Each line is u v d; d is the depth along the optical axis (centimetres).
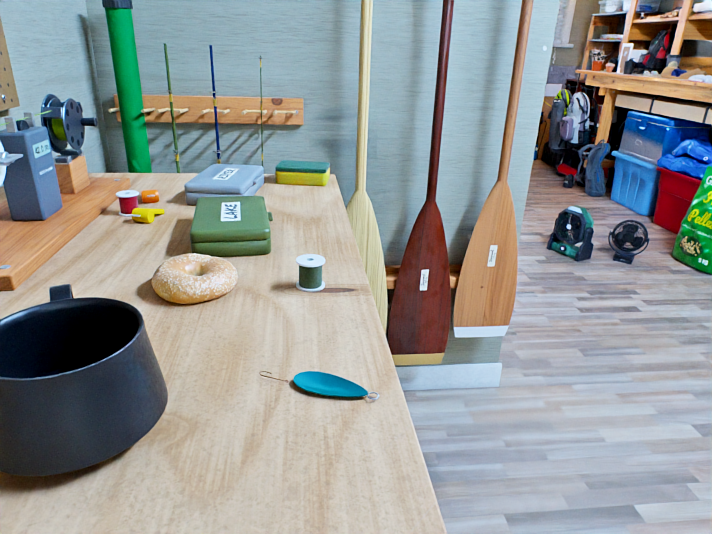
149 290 53.3
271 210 79.9
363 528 27.9
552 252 317.4
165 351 43.0
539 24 141.6
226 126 143.4
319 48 138.0
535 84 148.0
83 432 29.1
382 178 154.3
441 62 135.1
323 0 133.5
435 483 146.3
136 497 29.3
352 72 141.3
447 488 144.8
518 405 179.7
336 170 151.8
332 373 40.9
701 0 419.4
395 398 38.3
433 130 142.2
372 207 149.6
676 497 144.5
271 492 29.9
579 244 332.2
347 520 28.3
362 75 134.1
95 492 29.5
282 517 28.4
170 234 68.7
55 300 35.9
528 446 161.2
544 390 188.1
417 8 136.6
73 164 77.5
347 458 32.6
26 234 62.0
